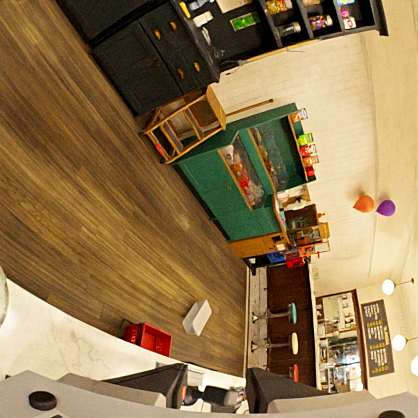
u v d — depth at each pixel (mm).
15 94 1208
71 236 1491
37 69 1373
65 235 1449
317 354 3526
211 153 2679
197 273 2885
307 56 2172
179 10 1572
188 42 1792
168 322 2178
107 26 1713
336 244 4501
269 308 4309
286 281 4854
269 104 2647
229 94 2606
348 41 1963
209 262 3230
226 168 2816
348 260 4909
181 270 2600
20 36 1215
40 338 371
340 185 3414
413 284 4174
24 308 362
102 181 1861
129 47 1836
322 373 4910
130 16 1737
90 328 485
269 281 4925
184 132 2911
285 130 2858
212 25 2038
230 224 3558
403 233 4102
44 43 1426
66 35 1642
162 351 1789
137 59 1923
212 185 3036
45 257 1277
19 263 1111
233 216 3425
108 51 1857
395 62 1993
